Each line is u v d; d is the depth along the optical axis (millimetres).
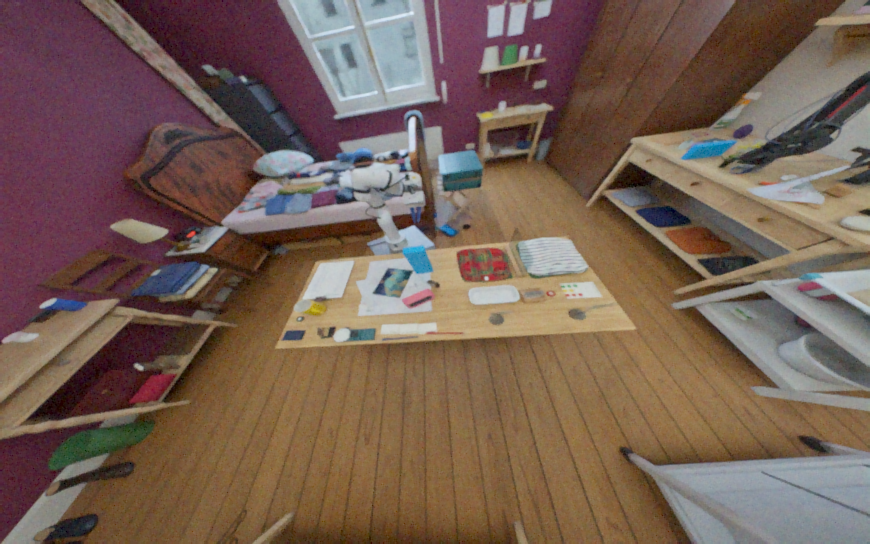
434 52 2038
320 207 1724
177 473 1108
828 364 913
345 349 1444
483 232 2067
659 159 1335
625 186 1974
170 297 1389
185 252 1553
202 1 1694
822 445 813
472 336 679
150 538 957
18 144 1100
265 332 1637
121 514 1029
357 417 1160
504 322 695
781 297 864
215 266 1811
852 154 981
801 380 893
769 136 1216
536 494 878
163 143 1542
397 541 850
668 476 714
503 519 847
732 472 723
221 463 1109
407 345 1398
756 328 1047
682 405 999
